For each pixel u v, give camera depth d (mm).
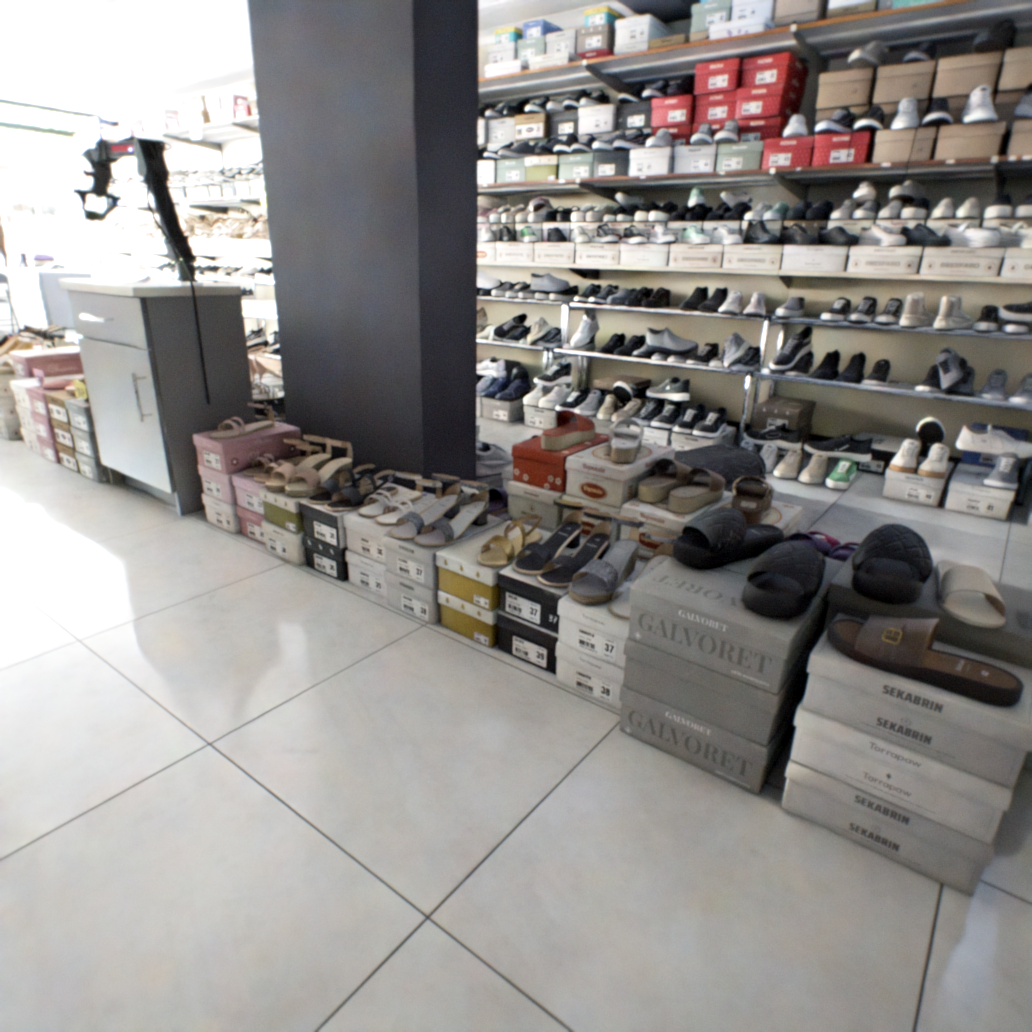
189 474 2453
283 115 2216
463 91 2014
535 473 1938
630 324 4175
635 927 988
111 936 953
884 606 1188
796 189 3701
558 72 3981
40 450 3106
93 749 1307
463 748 1338
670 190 4300
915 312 2979
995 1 2756
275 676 1547
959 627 1124
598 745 1357
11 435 3336
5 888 1020
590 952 950
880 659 1054
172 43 5248
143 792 1207
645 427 3453
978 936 989
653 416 3486
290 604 1866
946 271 2952
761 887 1057
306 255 2332
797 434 3182
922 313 3018
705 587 1289
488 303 4795
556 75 4047
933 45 3155
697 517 1409
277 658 1616
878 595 1147
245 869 1062
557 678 1548
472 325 2290
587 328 3982
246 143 6704
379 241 2104
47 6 4516
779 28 3182
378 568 1884
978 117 2774
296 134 2203
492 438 3647
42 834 1115
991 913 1025
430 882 1049
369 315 2220
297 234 2331
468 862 1086
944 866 1061
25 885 1025
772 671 1151
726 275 3746
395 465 2341
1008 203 2853
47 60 5834
